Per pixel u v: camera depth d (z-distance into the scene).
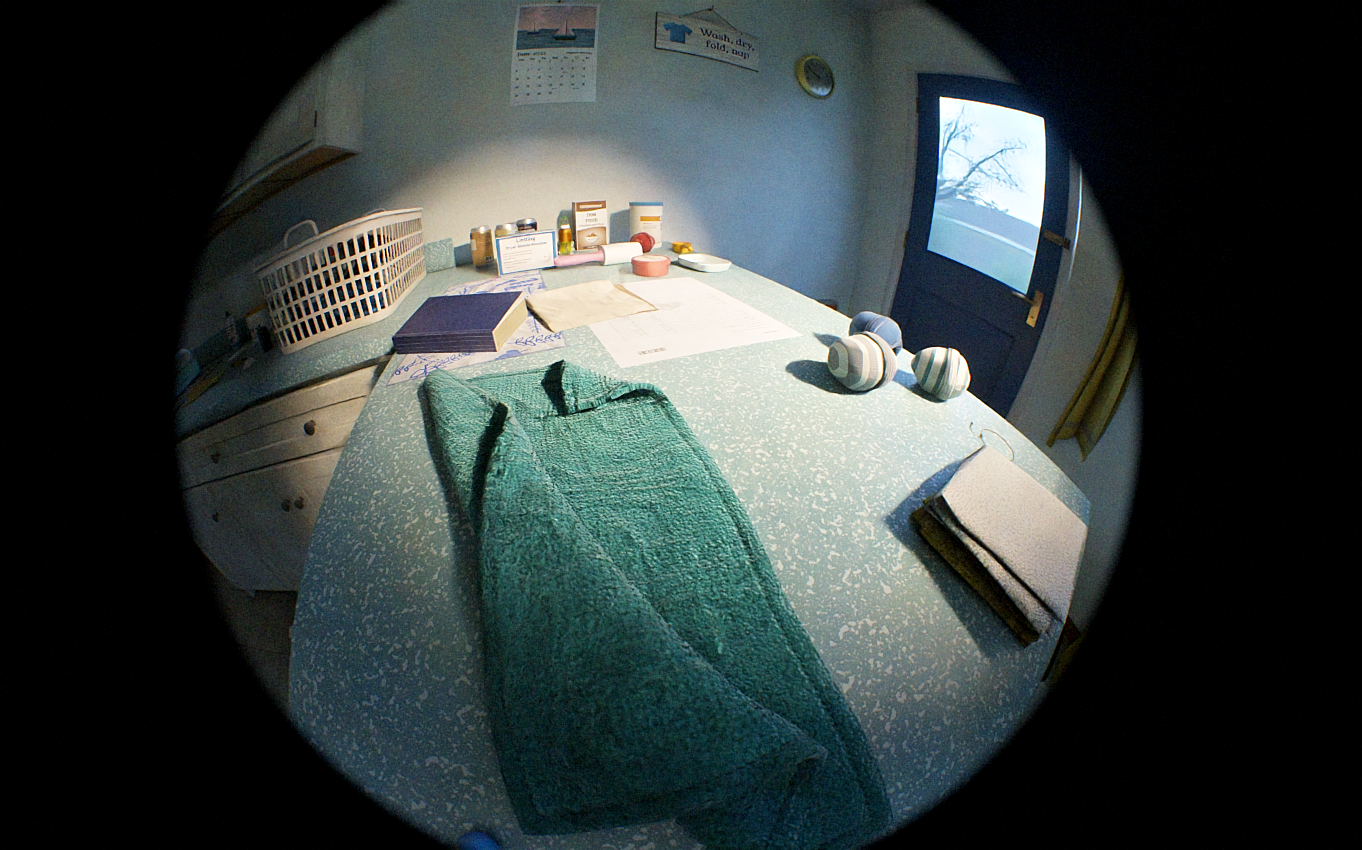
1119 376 0.343
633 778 0.075
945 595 0.145
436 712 0.096
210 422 0.315
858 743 0.085
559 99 0.779
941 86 0.678
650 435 0.273
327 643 0.102
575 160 0.928
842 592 0.162
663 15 0.654
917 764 0.065
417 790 0.055
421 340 0.390
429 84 0.571
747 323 0.492
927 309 1.286
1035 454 0.244
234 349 0.536
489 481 0.186
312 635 0.101
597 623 0.127
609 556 0.167
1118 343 0.343
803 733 0.085
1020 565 0.117
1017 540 0.133
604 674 0.110
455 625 0.140
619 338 0.434
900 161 1.108
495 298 0.449
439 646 0.127
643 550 0.187
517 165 0.867
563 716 0.098
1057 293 0.611
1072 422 0.583
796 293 0.659
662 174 1.055
